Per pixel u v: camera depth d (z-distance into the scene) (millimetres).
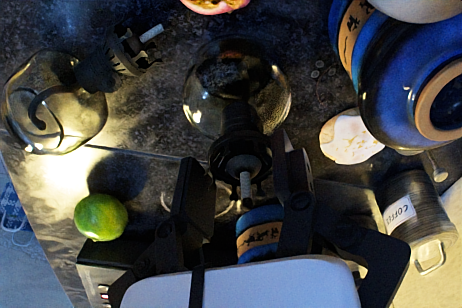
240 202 391
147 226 428
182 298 112
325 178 363
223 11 185
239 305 100
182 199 156
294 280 99
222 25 218
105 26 211
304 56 240
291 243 117
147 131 294
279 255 115
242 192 163
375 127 174
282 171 138
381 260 103
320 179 365
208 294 108
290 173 143
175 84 255
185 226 153
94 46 222
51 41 214
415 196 328
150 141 304
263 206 393
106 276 414
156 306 114
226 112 195
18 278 1521
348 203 409
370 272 103
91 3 196
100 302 519
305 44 232
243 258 368
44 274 1594
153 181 352
